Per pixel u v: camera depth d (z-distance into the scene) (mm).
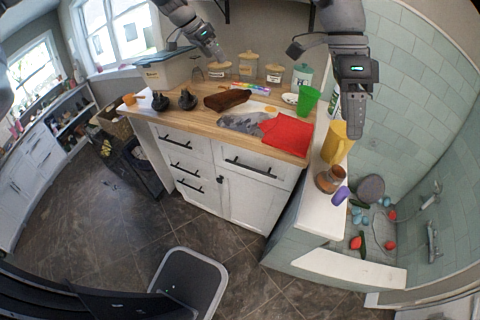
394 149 679
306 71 577
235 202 894
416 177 669
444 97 288
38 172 1201
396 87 469
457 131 298
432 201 492
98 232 1137
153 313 387
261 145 473
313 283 908
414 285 376
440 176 455
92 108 2084
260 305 848
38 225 1041
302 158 439
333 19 126
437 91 307
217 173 738
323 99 744
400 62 377
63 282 191
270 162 550
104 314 204
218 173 735
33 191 1136
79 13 760
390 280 509
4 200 604
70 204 1297
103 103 1846
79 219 1195
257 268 1018
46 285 122
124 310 289
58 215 1186
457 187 292
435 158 500
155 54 674
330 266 645
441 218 376
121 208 1311
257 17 576
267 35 633
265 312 813
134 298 418
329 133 420
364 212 917
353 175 976
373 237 793
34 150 1086
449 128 340
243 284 949
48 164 1361
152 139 1022
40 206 1221
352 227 862
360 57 135
